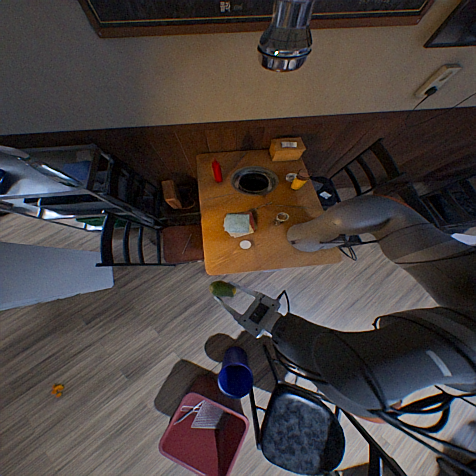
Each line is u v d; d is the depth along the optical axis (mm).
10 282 769
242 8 483
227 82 680
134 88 670
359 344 217
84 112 747
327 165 1360
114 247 1557
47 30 495
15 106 695
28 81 615
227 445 954
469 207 1211
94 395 1144
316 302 1374
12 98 665
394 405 194
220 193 942
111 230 797
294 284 1429
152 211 1512
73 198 1167
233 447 904
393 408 177
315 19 518
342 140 1083
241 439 888
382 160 967
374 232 472
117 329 1298
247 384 1007
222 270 774
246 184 1130
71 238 1592
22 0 439
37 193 776
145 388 1159
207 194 939
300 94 756
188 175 1317
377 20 531
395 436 1067
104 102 712
